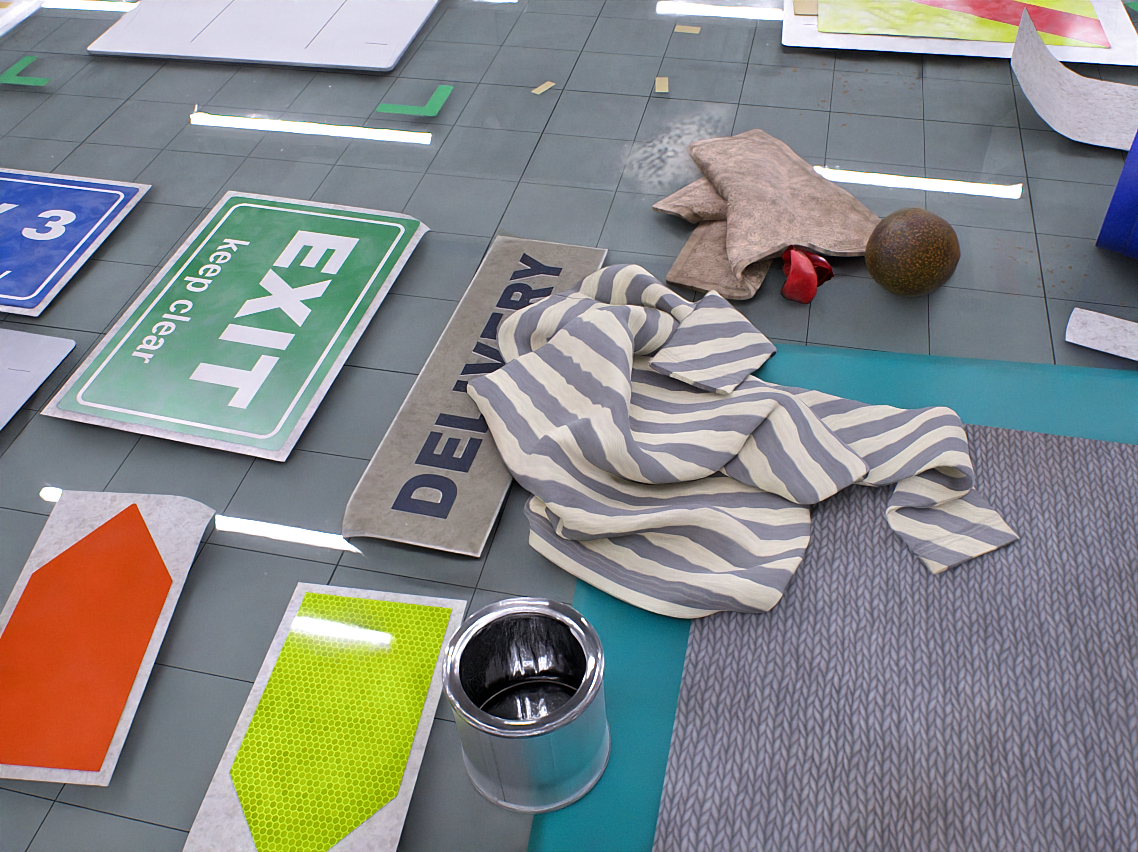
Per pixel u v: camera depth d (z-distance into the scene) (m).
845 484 0.744
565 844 0.589
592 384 0.775
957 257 0.891
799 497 0.738
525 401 0.810
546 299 0.900
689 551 0.722
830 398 0.824
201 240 1.001
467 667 0.615
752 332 0.863
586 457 0.728
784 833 0.585
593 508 0.712
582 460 0.736
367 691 0.655
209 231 1.010
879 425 0.801
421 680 0.661
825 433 0.770
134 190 1.083
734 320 0.870
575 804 0.605
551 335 0.865
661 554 0.724
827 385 0.847
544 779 0.578
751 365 0.827
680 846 0.581
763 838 0.583
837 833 0.584
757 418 0.754
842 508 0.750
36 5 1.438
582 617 0.592
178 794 0.627
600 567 0.716
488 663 0.631
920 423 0.785
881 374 0.854
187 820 0.616
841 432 0.797
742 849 0.579
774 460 0.746
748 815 0.593
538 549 0.728
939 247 0.868
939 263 0.873
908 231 0.867
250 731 0.636
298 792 0.605
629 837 0.590
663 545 0.730
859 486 0.764
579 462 0.738
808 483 0.738
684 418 0.787
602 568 0.715
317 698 0.652
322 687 0.658
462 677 0.612
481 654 0.622
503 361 0.869
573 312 0.867
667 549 0.727
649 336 0.825
